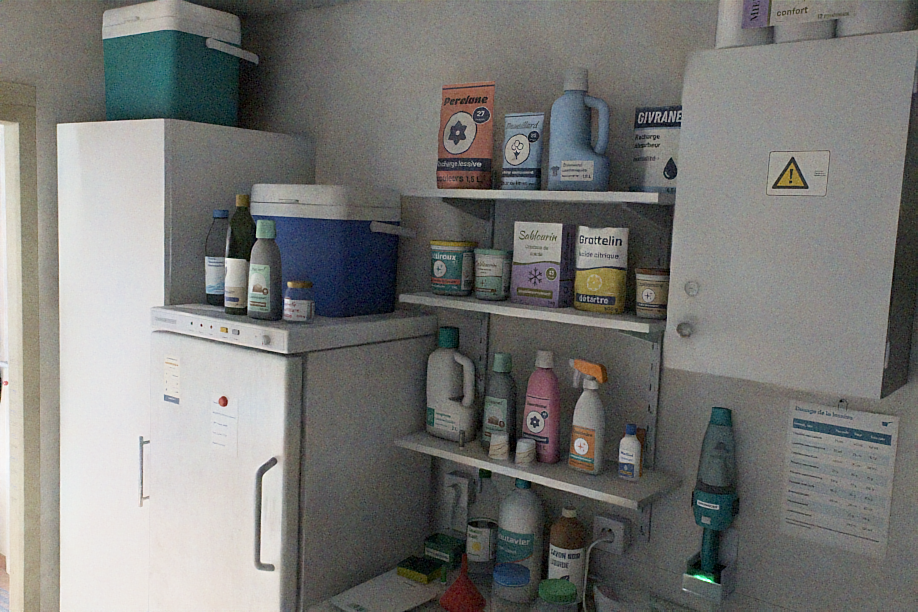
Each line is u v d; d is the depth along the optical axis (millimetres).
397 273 2516
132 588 2499
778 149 1599
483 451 2127
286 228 2262
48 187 2640
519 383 2271
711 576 1890
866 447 1749
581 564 2038
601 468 1967
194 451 2172
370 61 2529
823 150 1551
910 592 1723
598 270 1917
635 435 1926
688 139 1705
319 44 2656
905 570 1726
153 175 2311
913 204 1568
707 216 1690
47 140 2624
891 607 1746
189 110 2434
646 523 2052
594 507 2153
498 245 2285
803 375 1597
